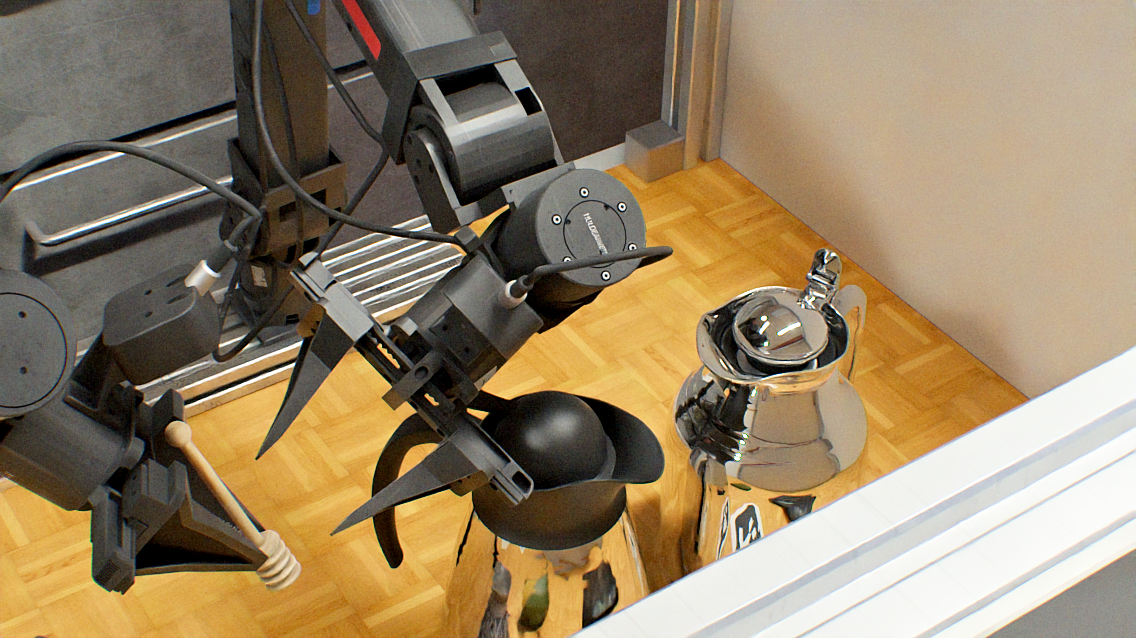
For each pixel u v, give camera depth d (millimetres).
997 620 346
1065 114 1190
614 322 1385
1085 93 1167
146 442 824
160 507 793
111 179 1965
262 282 1290
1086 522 367
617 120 2388
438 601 1154
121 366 783
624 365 1345
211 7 1918
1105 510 370
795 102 1445
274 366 1314
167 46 1913
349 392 1313
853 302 1102
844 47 1366
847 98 1385
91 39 1853
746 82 1494
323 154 1217
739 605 347
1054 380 1293
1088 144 1181
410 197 2245
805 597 357
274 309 1012
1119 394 400
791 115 1456
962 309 1355
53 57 1839
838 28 1364
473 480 909
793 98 1445
